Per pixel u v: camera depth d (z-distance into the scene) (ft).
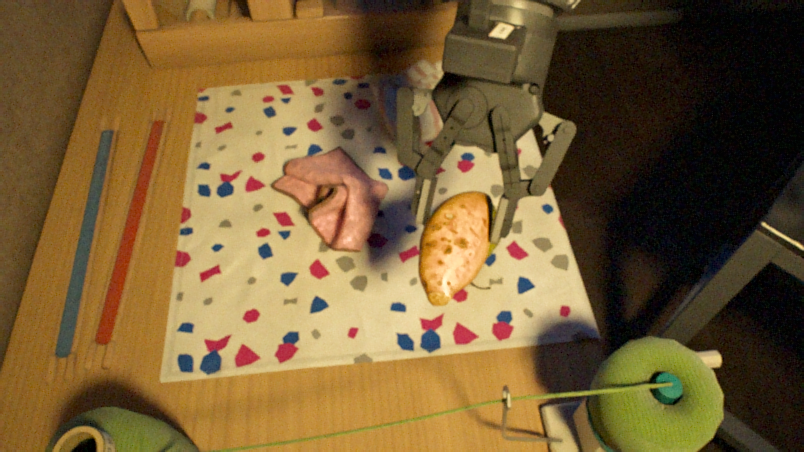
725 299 2.811
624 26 6.835
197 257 2.160
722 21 6.895
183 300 2.056
